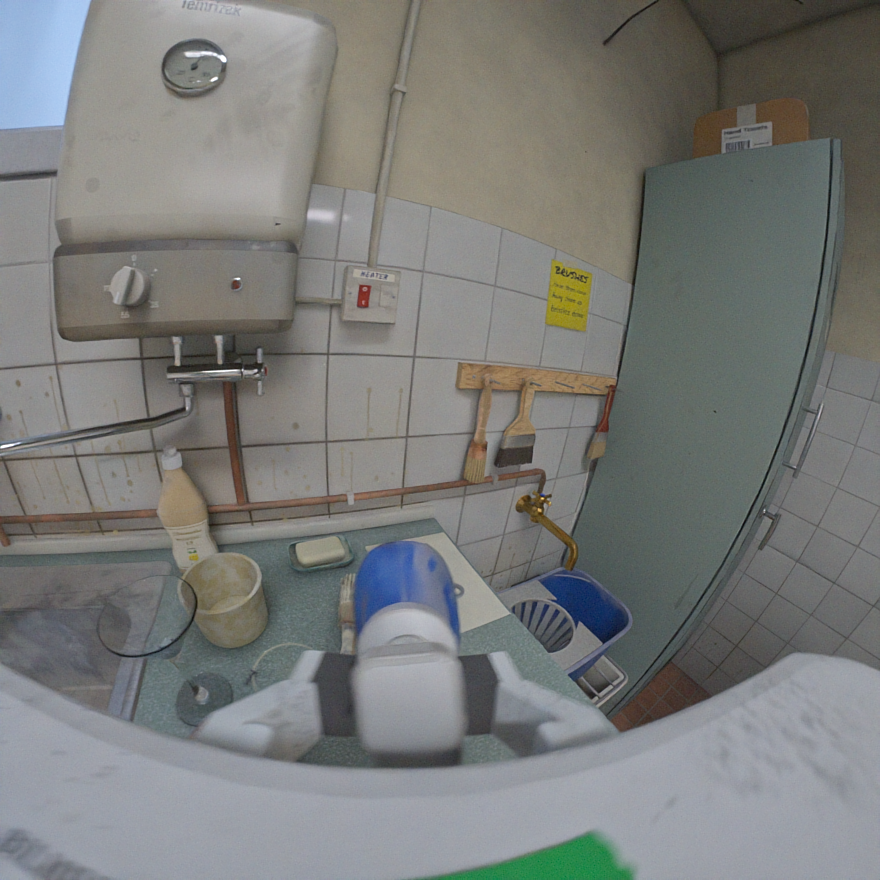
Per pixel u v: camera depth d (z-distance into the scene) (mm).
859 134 356
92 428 240
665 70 548
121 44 101
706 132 499
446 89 391
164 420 323
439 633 83
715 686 906
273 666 312
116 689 206
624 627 679
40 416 285
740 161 418
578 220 615
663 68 543
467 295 568
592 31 424
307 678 60
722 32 505
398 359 554
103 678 301
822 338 426
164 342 364
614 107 536
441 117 412
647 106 574
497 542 859
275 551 515
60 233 149
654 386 735
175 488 366
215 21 128
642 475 780
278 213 242
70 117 111
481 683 64
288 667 316
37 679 236
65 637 262
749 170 408
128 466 385
